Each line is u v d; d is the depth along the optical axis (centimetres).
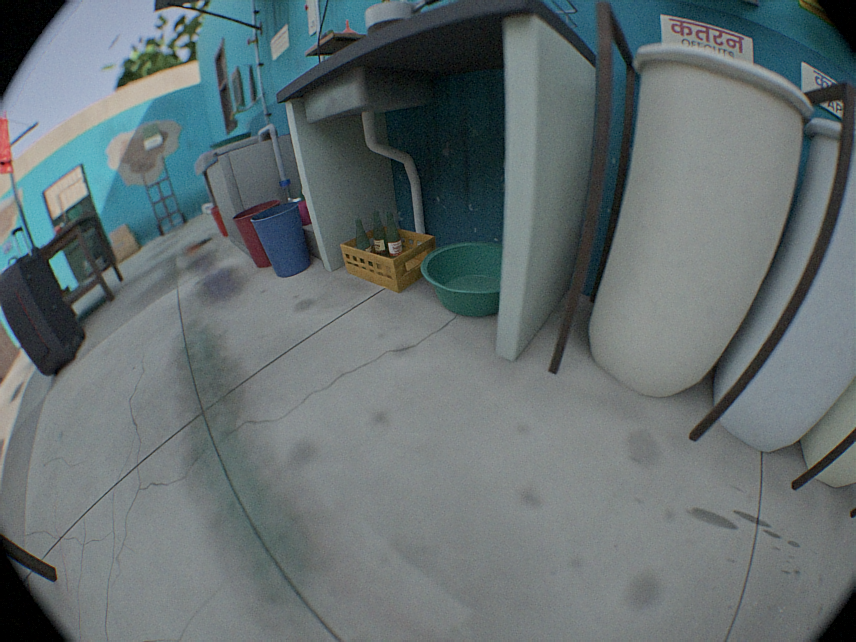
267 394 63.5
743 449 37.6
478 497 43.6
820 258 14.5
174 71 244.4
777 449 33.2
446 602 29.5
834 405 20.4
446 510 42.1
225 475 45.1
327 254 107.7
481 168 88.3
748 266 28.5
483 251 97.0
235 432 54.0
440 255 93.9
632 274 46.0
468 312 81.5
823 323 18.4
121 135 173.7
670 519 33.0
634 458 44.5
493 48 42.6
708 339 38.8
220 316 93.9
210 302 104.0
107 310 118.8
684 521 31.6
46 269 55.8
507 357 68.3
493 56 49.2
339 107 62.2
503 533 38.0
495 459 49.1
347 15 73.8
